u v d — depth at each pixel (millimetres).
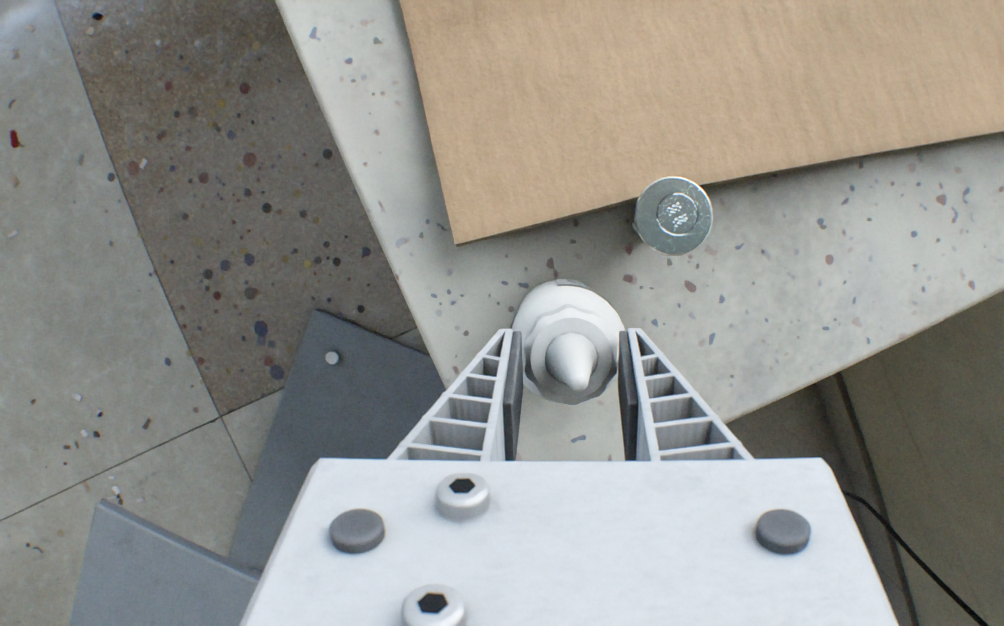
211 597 440
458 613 68
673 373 154
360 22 247
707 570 76
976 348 555
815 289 256
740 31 237
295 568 78
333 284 1035
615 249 255
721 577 75
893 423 814
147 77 1003
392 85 250
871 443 921
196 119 1010
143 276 1038
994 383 544
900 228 252
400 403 1039
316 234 1027
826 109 234
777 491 87
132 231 1031
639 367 158
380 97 250
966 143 248
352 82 250
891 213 252
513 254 256
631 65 238
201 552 440
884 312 256
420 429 137
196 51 998
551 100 239
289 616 71
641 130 236
